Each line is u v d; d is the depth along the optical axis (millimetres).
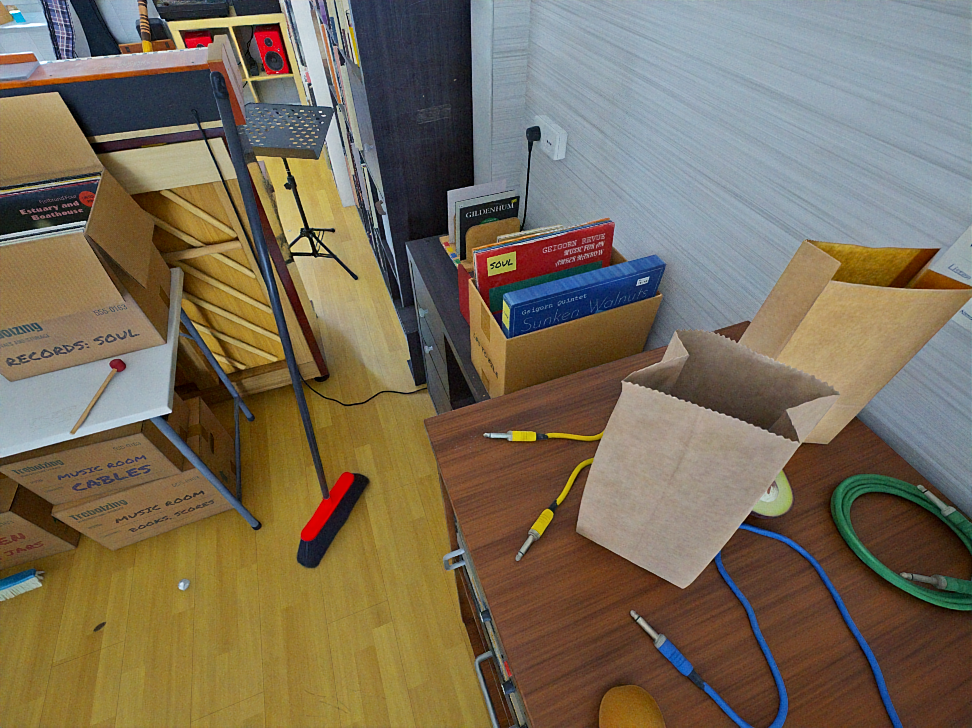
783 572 480
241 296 1653
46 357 1097
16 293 958
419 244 1458
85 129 1124
